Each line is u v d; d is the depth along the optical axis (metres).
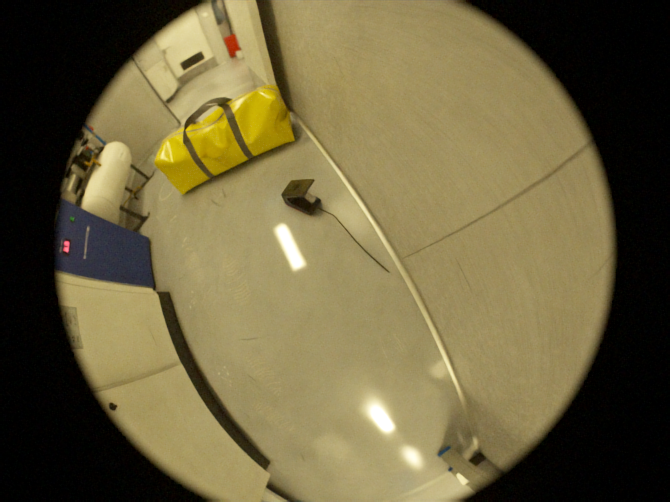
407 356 0.603
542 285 0.143
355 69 0.280
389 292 0.667
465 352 0.444
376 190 0.587
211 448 0.252
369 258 0.698
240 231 0.727
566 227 0.084
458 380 0.544
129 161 0.575
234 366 0.586
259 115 0.591
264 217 0.741
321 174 0.790
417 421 0.511
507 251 0.208
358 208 0.748
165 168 0.547
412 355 0.603
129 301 0.353
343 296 0.665
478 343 0.361
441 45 0.097
